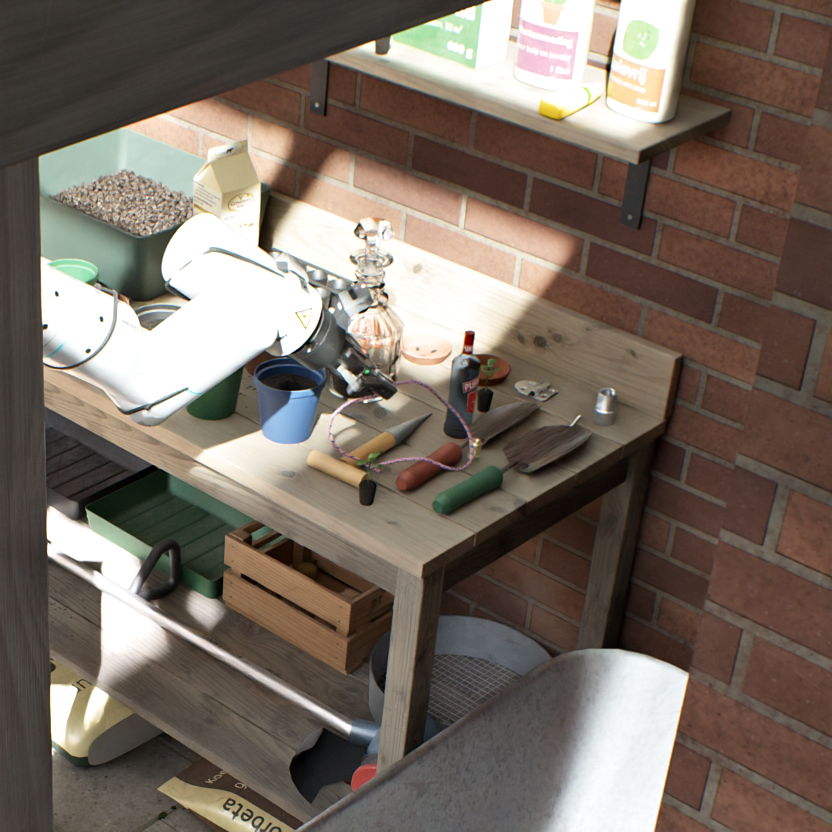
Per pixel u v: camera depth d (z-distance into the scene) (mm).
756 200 2503
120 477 3643
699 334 2651
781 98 2420
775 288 1280
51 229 3080
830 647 1365
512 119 2476
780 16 2376
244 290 2284
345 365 2439
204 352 2278
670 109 2419
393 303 3012
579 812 2701
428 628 2526
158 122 3271
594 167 2665
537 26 2484
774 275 2529
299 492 2559
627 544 2842
